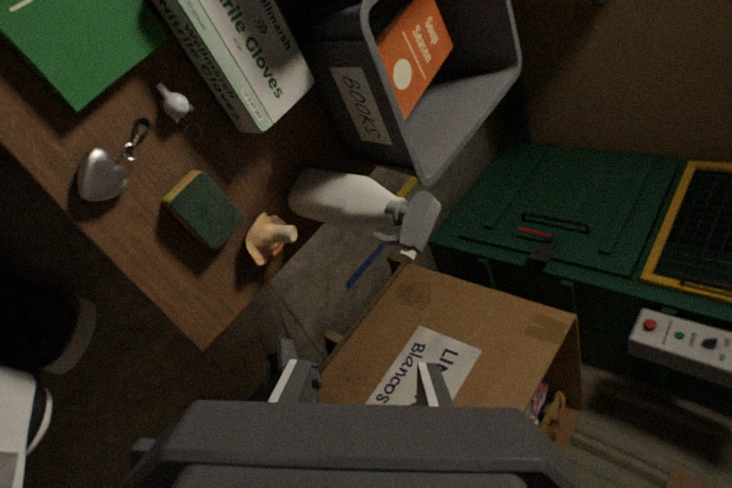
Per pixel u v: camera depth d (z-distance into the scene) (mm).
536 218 2226
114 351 1371
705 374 1539
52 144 499
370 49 577
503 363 1615
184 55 583
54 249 1196
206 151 633
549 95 2535
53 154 502
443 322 1837
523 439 111
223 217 637
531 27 2325
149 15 518
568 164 2413
